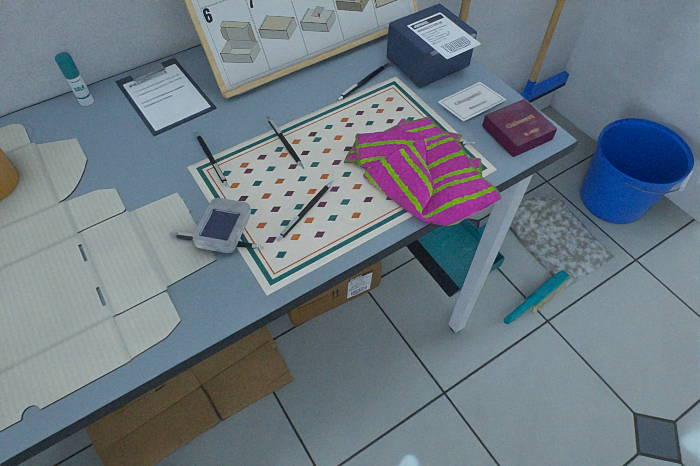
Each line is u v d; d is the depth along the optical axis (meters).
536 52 1.735
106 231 0.754
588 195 1.741
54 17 0.837
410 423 1.374
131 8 0.895
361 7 0.977
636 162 1.780
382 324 1.537
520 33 1.604
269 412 1.392
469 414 1.387
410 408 1.396
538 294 1.522
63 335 0.661
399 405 1.401
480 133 0.870
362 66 0.972
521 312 1.479
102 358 0.644
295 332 1.523
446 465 1.315
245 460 1.323
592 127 1.946
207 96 0.925
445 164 0.811
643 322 1.538
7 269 0.718
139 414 1.366
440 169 0.804
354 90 0.928
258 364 1.443
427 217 0.758
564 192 1.823
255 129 0.877
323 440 1.350
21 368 0.637
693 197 1.720
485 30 1.494
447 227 1.732
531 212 1.724
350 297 1.562
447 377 1.445
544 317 1.550
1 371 0.635
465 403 1.404
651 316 1.549
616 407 1.396
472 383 1.435
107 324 0.670
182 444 1.323
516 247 1.691
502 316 1.551
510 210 1.016
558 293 1.589
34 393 0.619
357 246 0.741
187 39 0.995
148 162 0.835
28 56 0.857
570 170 1.881
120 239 0.746
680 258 1.665
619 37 1.685
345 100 0.917
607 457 1.325
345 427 1.369
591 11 1.728
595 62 1.805
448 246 1.689
